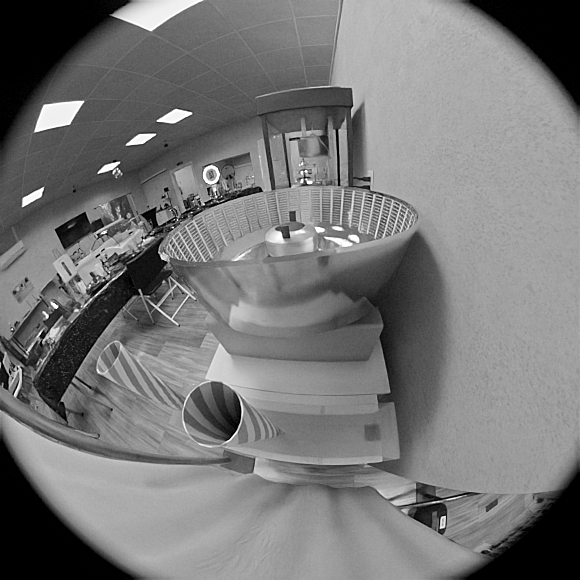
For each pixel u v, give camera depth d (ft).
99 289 2.582
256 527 0.319
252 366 1.315
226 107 7.491
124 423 2.105
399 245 0.562
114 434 1.777
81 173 4.740
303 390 1.131
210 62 2.551
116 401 2.495
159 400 0.497
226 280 0.513
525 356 0.242
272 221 1.933
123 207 12.212
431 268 0.938
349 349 1.130
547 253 0.172
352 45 0.880
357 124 2.022
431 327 0.928
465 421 0.445
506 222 0.330
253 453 0.781
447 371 0.698
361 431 0.845
